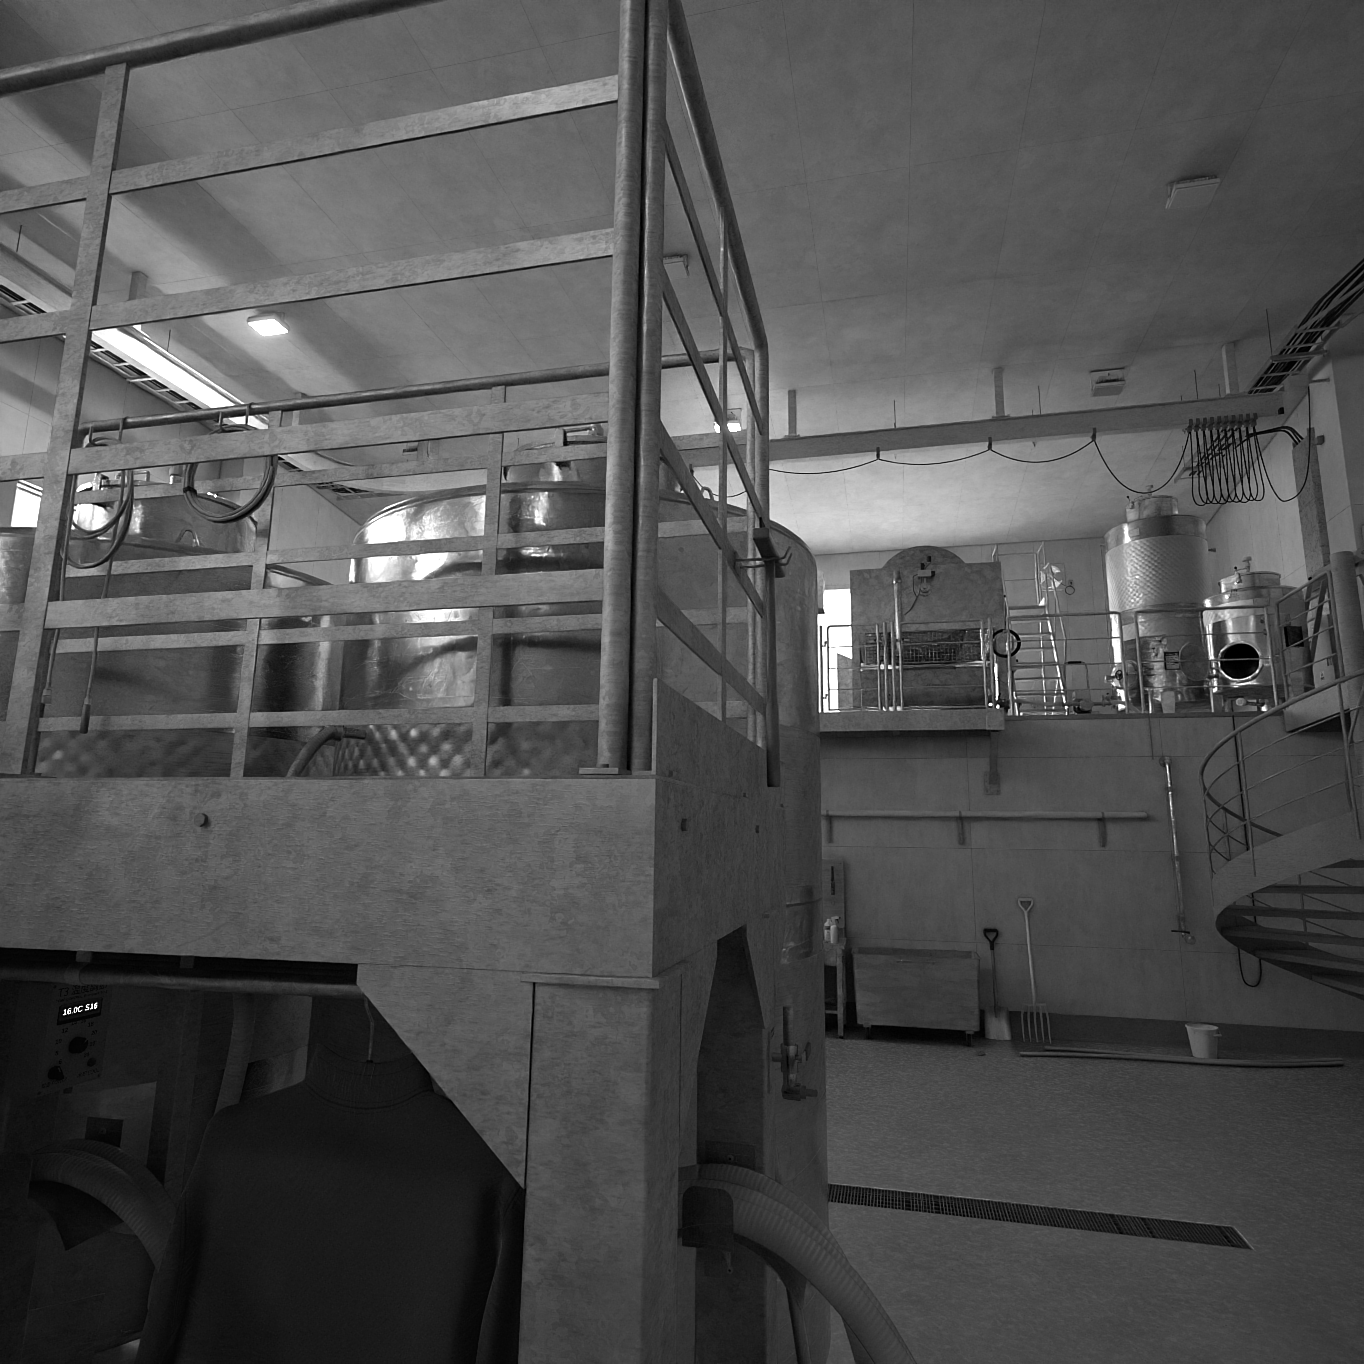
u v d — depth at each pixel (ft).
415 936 3.095
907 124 24.490
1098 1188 16.022
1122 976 27.792
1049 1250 13.587
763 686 6.487
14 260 27.054
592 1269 2.754
